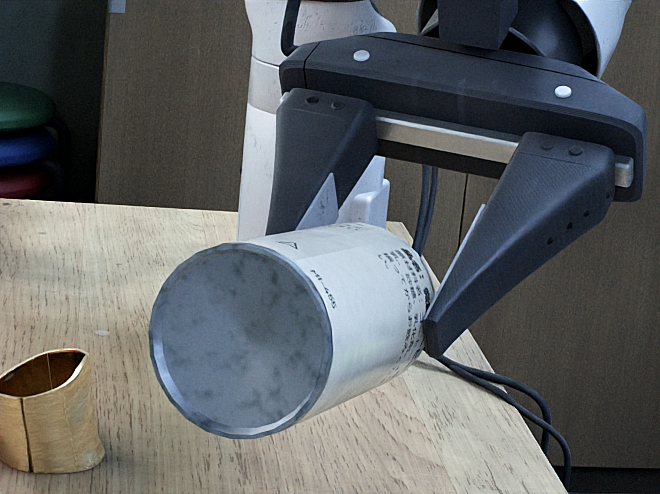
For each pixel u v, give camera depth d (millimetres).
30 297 1155
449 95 595
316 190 575
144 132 2475
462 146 600
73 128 2963
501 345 2632
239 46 2456
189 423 962
